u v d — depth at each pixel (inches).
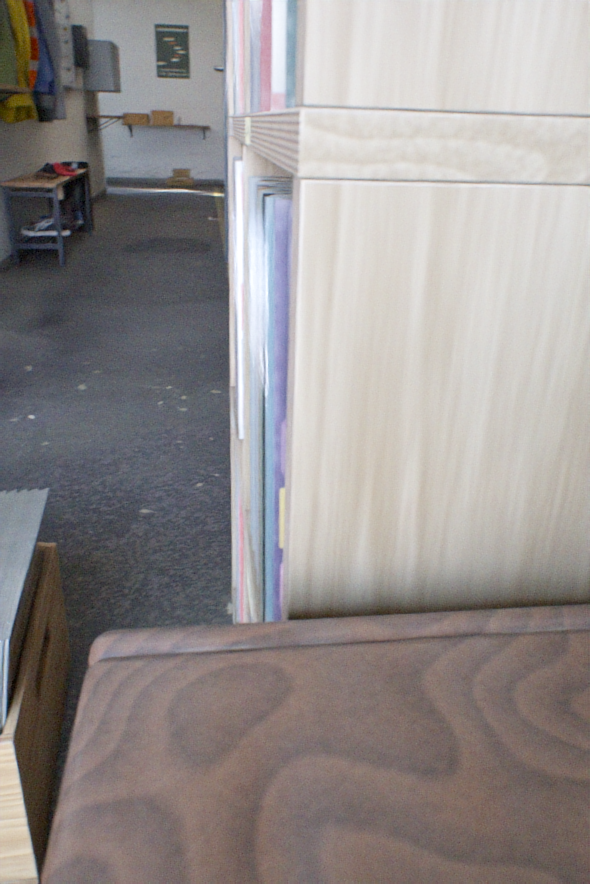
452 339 10.45
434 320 10.29
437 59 8.85
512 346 10.61
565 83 9.16
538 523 12.04
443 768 7.79
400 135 9.17
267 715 8.41
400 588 12.27
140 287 140.64
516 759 7.93
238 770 7.69
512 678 9.10
